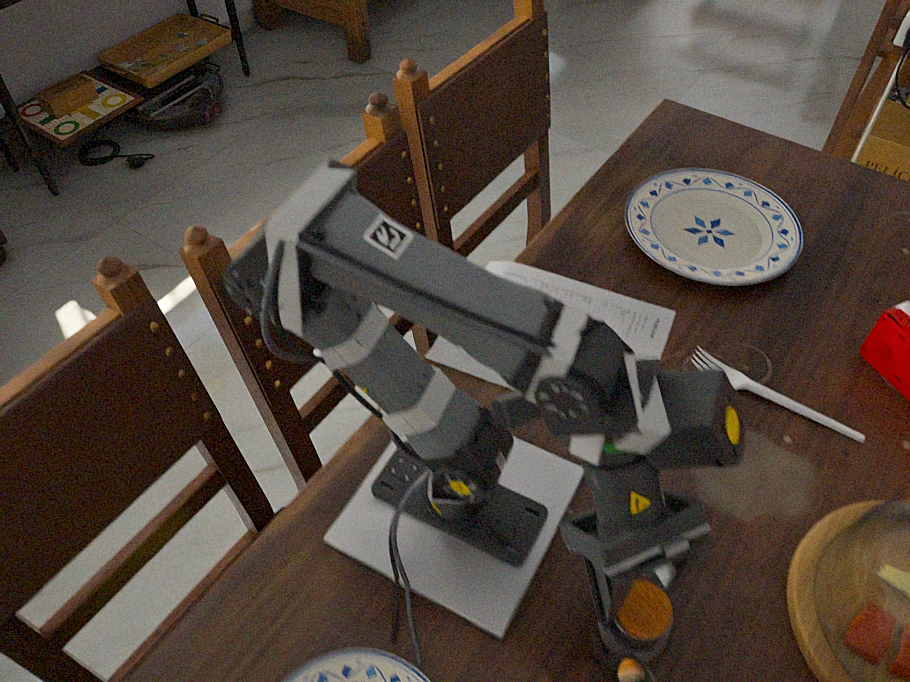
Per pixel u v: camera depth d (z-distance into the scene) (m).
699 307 0.990
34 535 0.765
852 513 0.770
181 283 2.110
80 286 2.110
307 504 0.809
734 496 0.806
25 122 2.332
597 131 2.561
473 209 2.298
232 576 0.757
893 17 1.734
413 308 0.525
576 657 0.698
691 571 0.751
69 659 0.878
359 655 0.686
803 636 0.690
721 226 1.087
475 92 1.112
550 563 0.760
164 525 0.943
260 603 0.738
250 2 3.053
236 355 0.901
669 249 1.057
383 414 0.668
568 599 0.735
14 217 2.321
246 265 0.540
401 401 0.633
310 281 0.576
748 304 0.992
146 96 2.554
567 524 0.610
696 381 0.527
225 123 2.638
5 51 2.320
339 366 0.622
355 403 1.824
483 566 0.748
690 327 0.967
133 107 2.636
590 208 1.127
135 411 0.820
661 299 1.000
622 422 0.516
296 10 2.932
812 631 0.691
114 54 2.586
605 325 0.528
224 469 0.991
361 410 1.810
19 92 2.418
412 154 1.091
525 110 1.253
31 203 2.365
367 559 0.755
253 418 1.800
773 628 0.711
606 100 2.688
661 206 1.112
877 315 0.975
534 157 1.379
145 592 1.518
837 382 0.904
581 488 0.816
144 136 2.597
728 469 0.828
